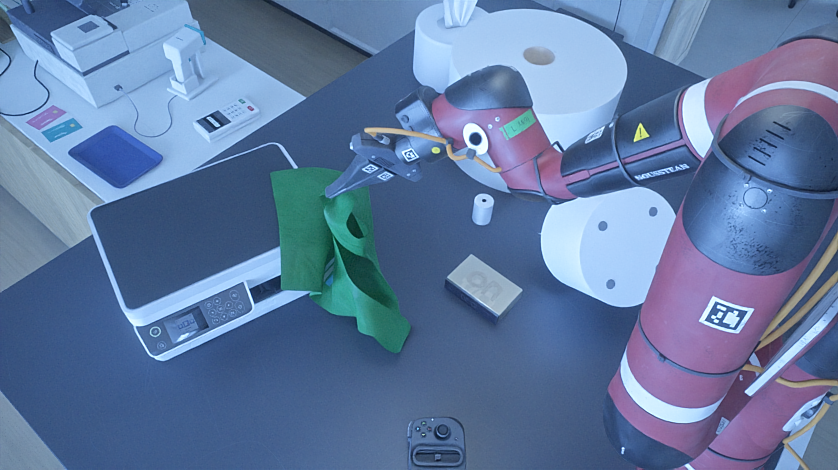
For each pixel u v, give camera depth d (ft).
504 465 3.323
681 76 5.669
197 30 5.356
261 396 3.500
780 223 1.431
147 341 3.270
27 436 6.008
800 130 1.360
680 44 9.509
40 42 5.295
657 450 2.213
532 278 4.124
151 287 3.276
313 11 10.145
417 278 4.076
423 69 5.254
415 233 4.319
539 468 3.322
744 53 10.883
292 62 10.044
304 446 3.333
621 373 2.174
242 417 3.417
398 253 4.200
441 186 4.622
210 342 3.700
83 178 4.877
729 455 2.858
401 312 3.902
